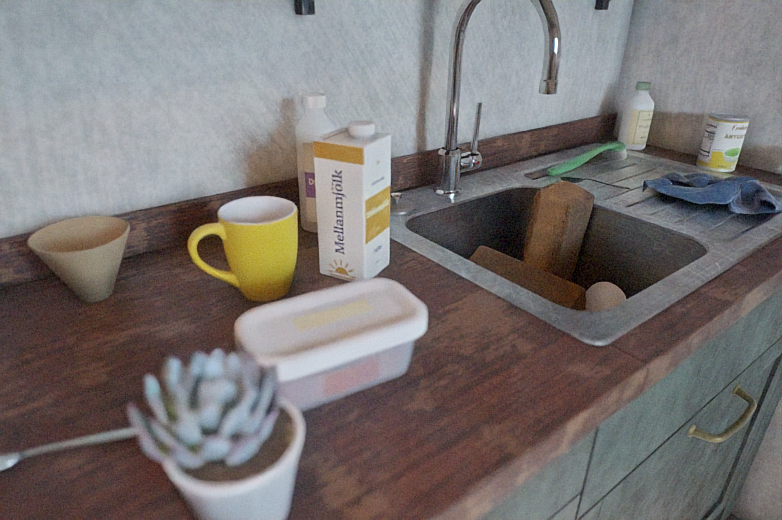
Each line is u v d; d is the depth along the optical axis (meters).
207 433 0.341
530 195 1.042
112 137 0.695
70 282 0.611
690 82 1.234
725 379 0.861
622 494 0.735
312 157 0.775
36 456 0.430
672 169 1.164
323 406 0.486
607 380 0.524
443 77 1.004
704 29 1.183
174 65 0.710
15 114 0.624
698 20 1.188
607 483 0.675
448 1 0.948
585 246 0.980
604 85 1.336
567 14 1.155
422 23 0.931
